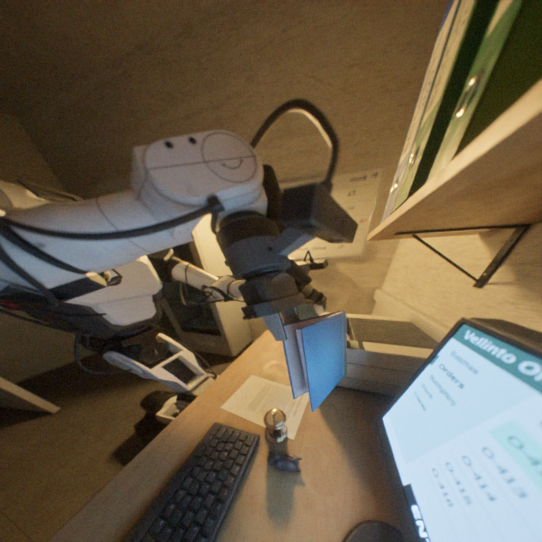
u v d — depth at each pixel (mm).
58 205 133
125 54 861
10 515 645
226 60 779
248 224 166
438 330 476
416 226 326
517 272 331
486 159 116
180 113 939
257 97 820
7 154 1204
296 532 239
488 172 133
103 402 1181
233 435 361
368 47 658
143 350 502
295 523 248
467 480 133
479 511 120
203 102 886
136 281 409
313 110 116
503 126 98
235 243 174
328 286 1312
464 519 130
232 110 873
